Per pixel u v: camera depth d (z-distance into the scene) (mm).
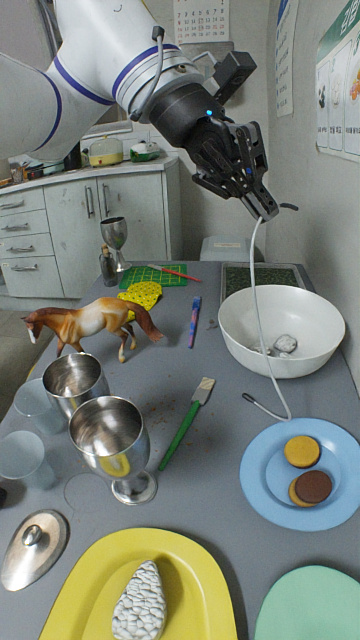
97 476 342
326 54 498
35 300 1816
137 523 284
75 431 266
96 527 274
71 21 231
